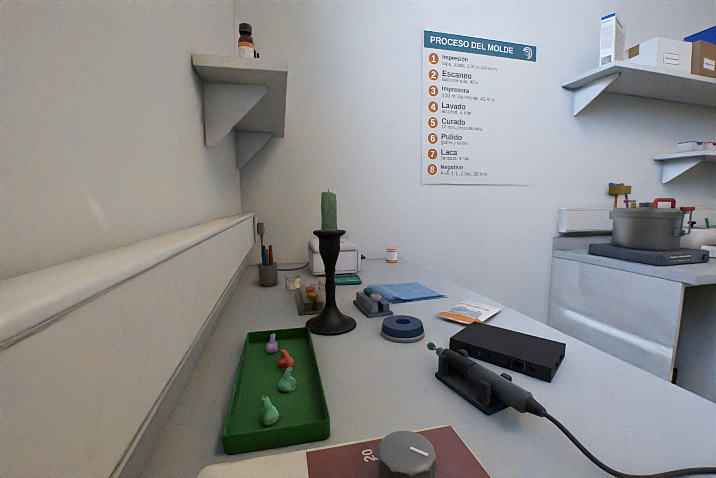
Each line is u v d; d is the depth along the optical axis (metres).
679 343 1.367
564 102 1.407
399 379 0.412
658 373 1.046
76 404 0.132
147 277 0.213
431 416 0.339
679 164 1.515
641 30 1.464
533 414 0.307
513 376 0.413
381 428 0.321
